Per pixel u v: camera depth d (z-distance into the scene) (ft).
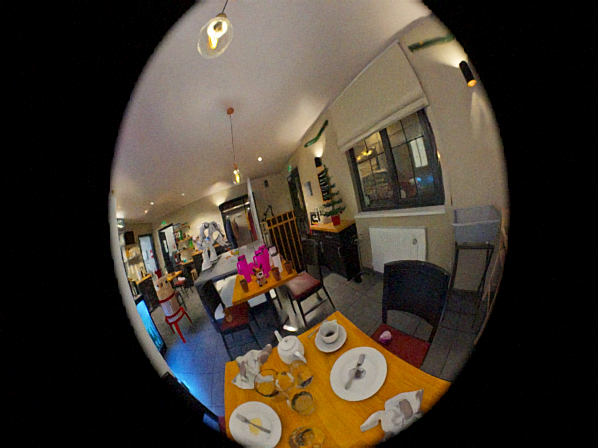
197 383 1.494
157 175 4.177
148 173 3.330
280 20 1.747
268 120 6.306
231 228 13.709
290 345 1.351
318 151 8.927
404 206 4.560
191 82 2.036
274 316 4.653
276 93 4.636
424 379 0.408
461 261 2.209
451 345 1.080
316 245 5.072
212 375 2.199
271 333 4.727
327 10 1.622
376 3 1.102
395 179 4.645
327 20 1.953
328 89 5.269
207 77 2.321
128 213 3.252
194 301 7.581
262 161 11.719
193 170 6.798
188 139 4.139
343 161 7.048
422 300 1.641
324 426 0.436
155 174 3.951
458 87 1.170
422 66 2.005
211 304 3.671
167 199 7.552
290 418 0.557
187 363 2.113
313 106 6.397
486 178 1.114
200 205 13.001
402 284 2.095
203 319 5.529
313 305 6.005
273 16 1.569
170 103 1.962
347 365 1.104
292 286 5.254
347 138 5.964
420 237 3.667
